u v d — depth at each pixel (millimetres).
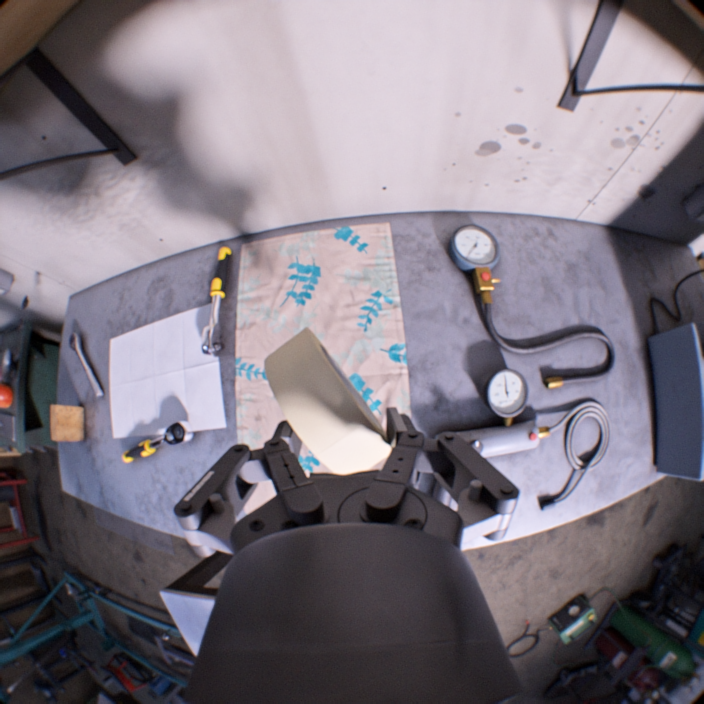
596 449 323
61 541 1309
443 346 387
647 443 302
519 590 969
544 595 928
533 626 879
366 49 159
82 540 1291
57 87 80
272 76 182
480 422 361
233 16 103
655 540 816
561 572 946
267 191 364
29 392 654
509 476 340
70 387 467
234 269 452
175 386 425
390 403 381
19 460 1545
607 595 811
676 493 852
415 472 116
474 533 84
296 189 369
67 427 391
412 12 113
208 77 164
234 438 397
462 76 180
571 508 311
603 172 260
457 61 162
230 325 432
